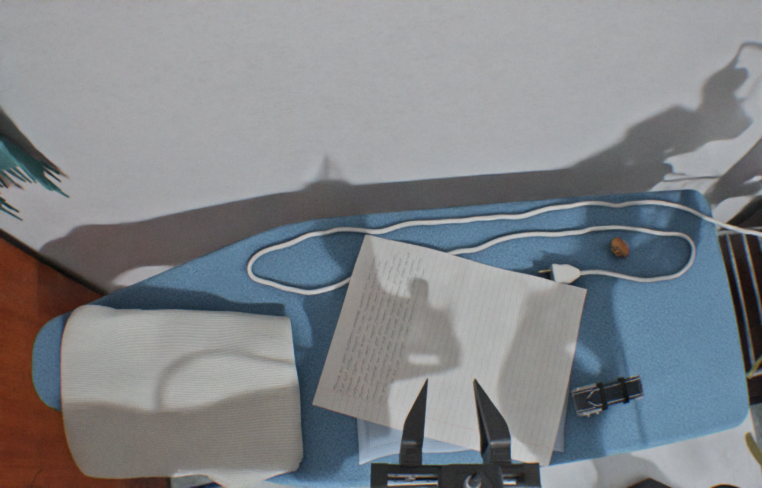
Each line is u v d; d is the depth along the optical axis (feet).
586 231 2.338
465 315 2.248
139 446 2.055
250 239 2.379
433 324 2.242
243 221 2.907
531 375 2.168
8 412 2.458
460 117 2.126
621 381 1.922
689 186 2.934
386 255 2.326
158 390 2.138
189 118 1.956
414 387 2.167
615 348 2.196
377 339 2.228
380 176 2.556
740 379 2.129
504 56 1.777
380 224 2.384
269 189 2.579
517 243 2.344
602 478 2.478
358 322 2.252
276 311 2.279
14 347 2.616
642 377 2.154
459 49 1.731
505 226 2.369
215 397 2.132
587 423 2.107
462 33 1.656
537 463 1.623
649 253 2.316
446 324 2.239
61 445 2.926
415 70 1.823
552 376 2.164
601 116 2.176
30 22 1.343
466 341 2.217
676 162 2.626
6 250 2.632
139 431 2.082
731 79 1.915
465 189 2.768
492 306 2.258
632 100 2.066
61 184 2.295
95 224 2.748
